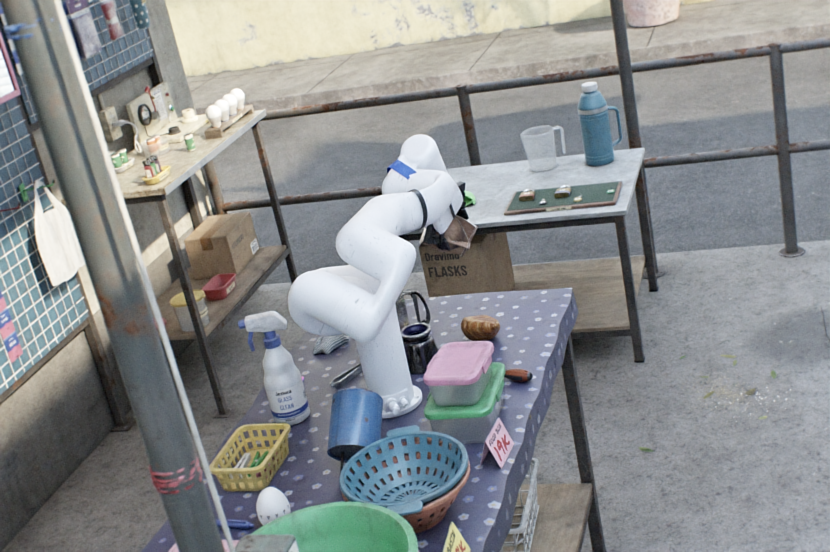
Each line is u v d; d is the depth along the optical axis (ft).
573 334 13.232
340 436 7.221
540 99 24.199
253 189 22.461
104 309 3.840
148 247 15.345
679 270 15.160
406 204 7.165
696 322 13.744
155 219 15.559
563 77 14.778
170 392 3.993
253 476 7.346
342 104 15.762
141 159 14.267
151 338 3.908
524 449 7.340
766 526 10.053
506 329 8.800
